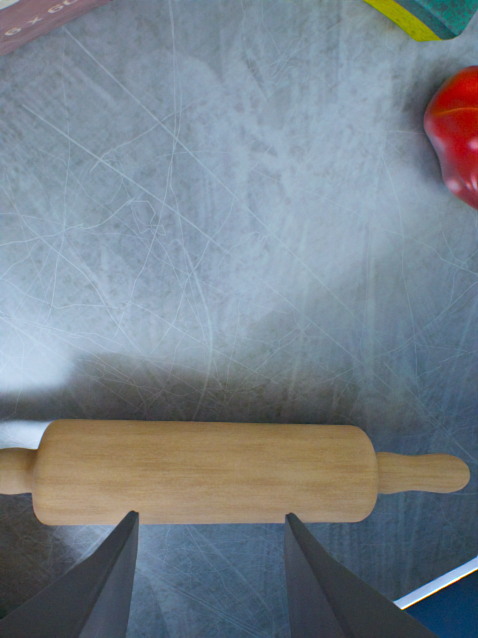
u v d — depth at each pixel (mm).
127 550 129
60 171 173
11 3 102
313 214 191
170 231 187
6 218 178
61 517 190
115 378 213
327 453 207
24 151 169
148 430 203
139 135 171
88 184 176
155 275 195
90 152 172
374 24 164
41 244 184
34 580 262
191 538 263
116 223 184
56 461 187
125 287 195
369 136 181
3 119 164
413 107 178
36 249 184
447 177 173
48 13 127
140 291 197
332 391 230
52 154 170
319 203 190
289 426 218
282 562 280
